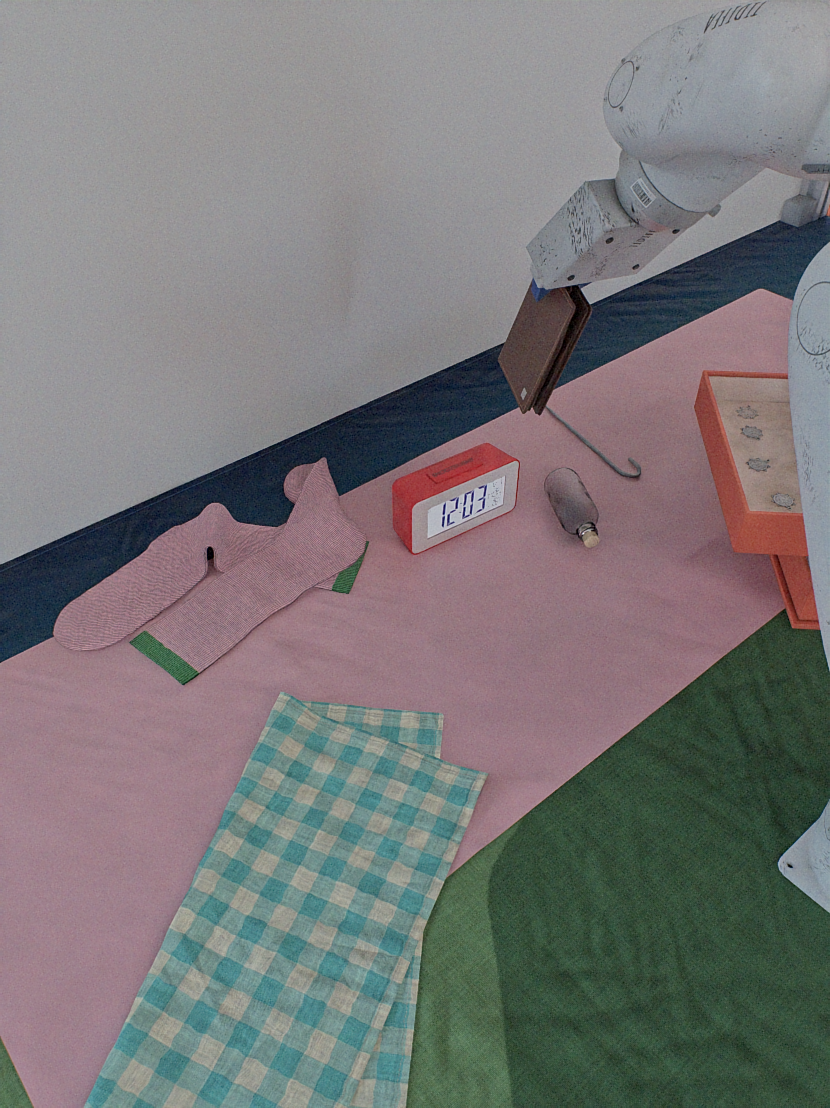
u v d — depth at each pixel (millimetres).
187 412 955
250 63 806
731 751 738
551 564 902
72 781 716
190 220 846
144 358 889
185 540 926
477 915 635
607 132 1151
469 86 974
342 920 630
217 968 605
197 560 898
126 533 940
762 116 496
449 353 1174
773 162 526
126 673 798
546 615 850
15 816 693
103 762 729
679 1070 562
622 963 611
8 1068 564
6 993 597
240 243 892
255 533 933
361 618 848
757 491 832
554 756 733
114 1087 546
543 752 736
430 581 885
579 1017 585
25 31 682
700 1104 549
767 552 786
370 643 824
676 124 539
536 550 916
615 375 1169
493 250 1128
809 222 1533
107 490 941
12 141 715
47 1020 584
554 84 1051
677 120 537
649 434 1070
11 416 832
